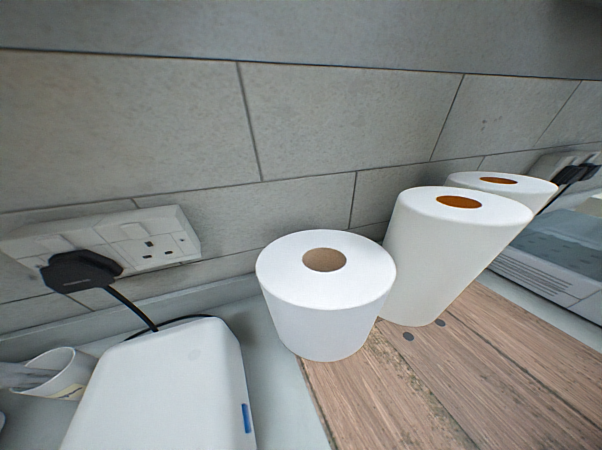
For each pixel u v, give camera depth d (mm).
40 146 178
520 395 259
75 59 154
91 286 209
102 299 307
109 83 168
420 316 318
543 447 218
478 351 308
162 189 235
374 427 236
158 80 177
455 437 227
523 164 475
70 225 205
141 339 230
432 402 255
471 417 241
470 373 282
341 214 369
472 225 189
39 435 239
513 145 414
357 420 242
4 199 192
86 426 163
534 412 244
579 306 345
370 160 313
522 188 268
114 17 148
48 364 248
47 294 271
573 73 342
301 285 210
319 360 296
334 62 213
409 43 226
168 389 184
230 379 203
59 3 137
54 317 298
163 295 340
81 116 175
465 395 260
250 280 379
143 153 207
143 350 216
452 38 239
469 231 195
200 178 242
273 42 187
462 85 284
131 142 198
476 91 298
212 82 190
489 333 333
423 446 221
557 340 320
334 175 307
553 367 286
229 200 274
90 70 160
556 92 358
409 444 223
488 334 332
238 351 279
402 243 252
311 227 364
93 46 153
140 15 151
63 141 181
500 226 185
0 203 193
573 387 265
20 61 146
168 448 151
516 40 268
